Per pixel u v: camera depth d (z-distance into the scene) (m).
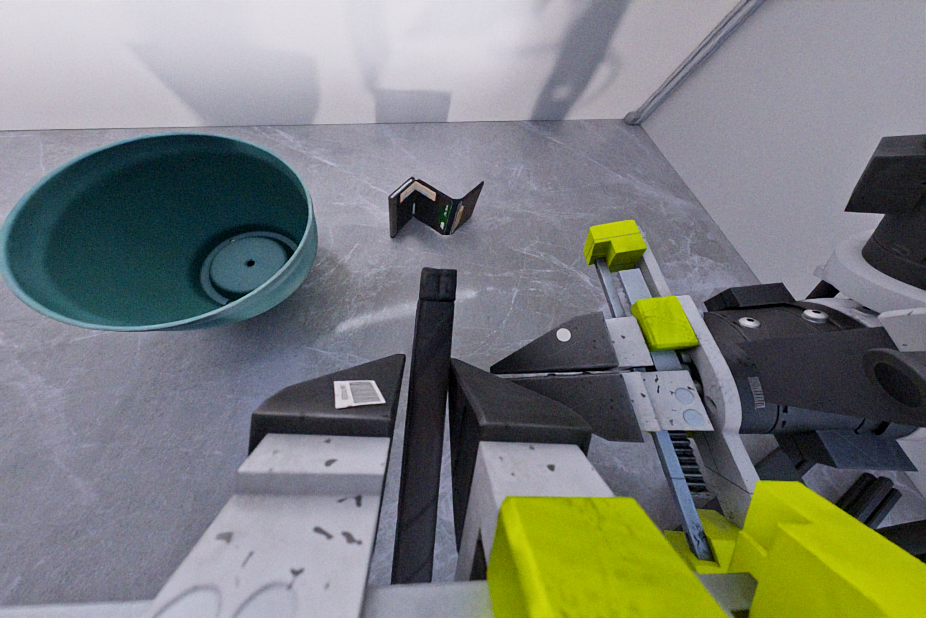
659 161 0.516
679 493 0.102
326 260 0.287
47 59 0.230
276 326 0.250
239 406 0.220
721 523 0.103
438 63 0.332
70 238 0.173
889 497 0.304
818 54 0.338
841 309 0.100
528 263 0.346
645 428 0.100
